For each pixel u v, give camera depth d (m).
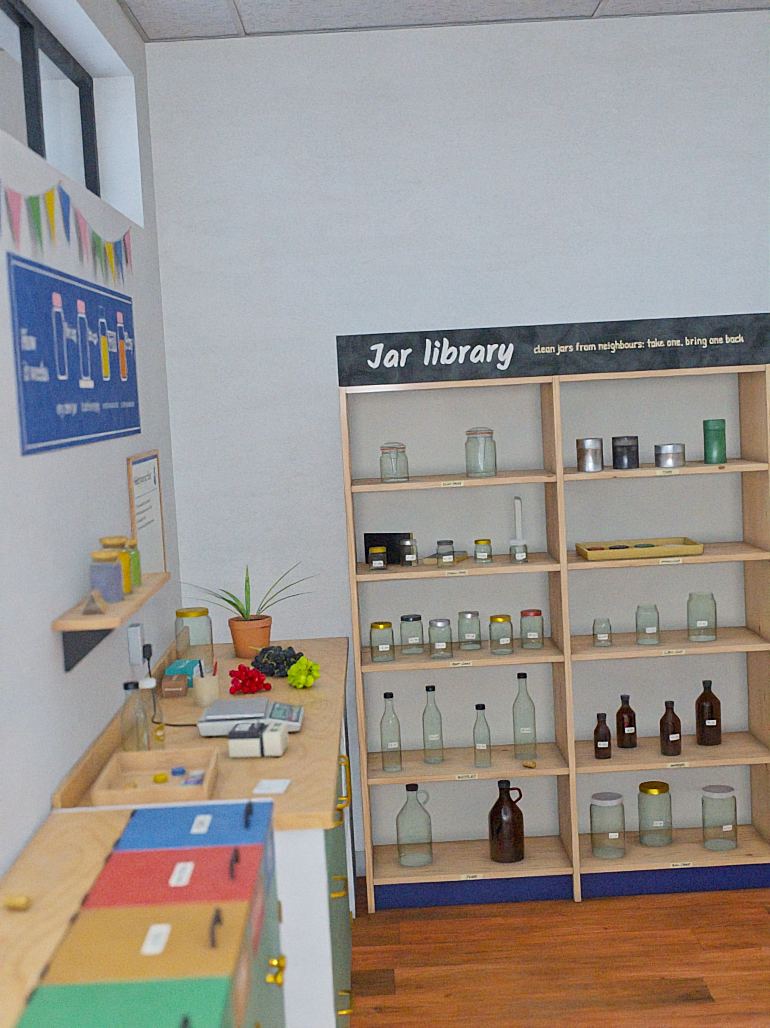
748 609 5.105
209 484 5.117
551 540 4.981
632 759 4.897
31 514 2.993
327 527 5.134
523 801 5.212
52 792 3.043
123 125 4.704
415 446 5.088
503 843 4.939
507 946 4.522
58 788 3.061
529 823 5.220
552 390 4.727
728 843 5.012
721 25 4.982
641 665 5.168
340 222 5.034
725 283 5.065
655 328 4.695
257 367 5.079
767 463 4.745
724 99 5.005
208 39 4.971
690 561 4.771
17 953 2.200
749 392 4.931
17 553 2.860
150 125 4.998
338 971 3.392
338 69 4.985
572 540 5.124
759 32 4.985
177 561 5.095
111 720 3.688
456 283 5.057
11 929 2.303
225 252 5.041
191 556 5.140
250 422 5.097
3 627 2.725
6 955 2.194
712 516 5.120
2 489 2.772
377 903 4.900
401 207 5.031
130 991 2.036
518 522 4.932
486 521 5.115
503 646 5.013
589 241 5.047
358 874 5.242
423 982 4.284
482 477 4.813
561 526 4.754
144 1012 1.964
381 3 4.659
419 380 4.705
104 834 2.784
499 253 5.049
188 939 2.221
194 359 5.075
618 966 4.322
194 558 5.141
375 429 5.081
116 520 3.957
